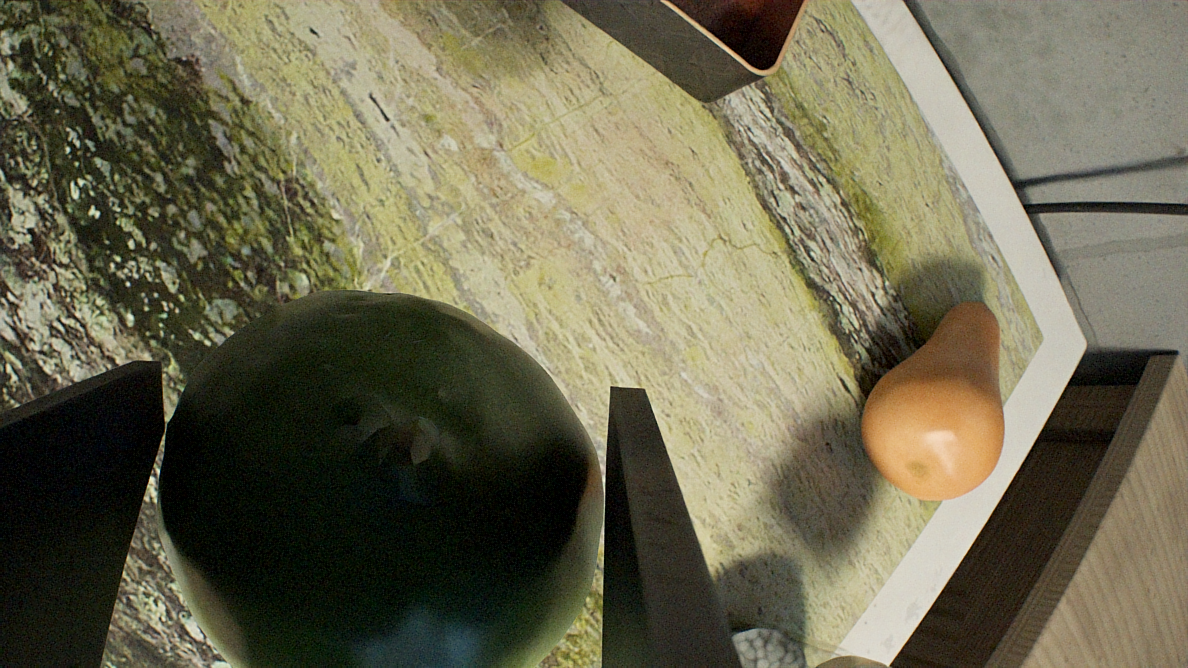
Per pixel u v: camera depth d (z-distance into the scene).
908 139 0.421
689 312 0.353
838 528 0.389
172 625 0.254
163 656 0.252
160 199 0.258
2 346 0.230
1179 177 0.441
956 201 0.438
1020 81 0.489
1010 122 0.518
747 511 0.364
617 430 0.088
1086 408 0.579
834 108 0.397
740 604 0.362
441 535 0.089
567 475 0.103
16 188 0.232
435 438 0.089
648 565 0.054
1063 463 0.571
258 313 0.274
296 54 0.280
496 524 0.093
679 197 0.353
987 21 0.475
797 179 0.383
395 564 0.087
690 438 0.352
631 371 0.340
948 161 0.436
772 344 0.373
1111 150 0.470
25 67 0.232
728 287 0.363
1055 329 0.485
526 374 0.107
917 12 0.510
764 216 0.373
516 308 0.318
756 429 0.368
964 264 0.438
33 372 0.236
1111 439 0.548
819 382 0.385
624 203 0.341
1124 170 0.472
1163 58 0.396
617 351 0.337
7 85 0.229
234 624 0.089
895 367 0.376
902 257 0.414
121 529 0.096
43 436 0.078
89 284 0.246
